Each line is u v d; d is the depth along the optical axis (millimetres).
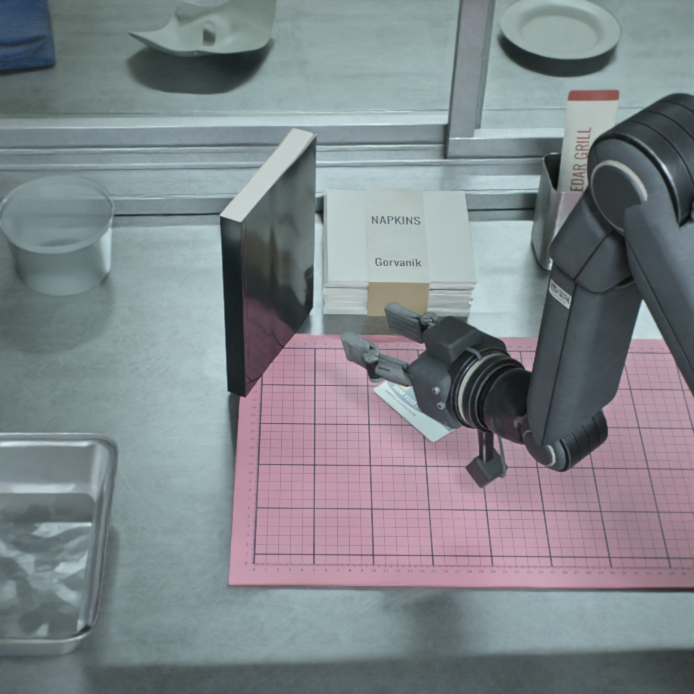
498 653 1115
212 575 1162
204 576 1161
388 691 1087
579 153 1401
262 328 1288
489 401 1076
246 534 1190
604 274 846
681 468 1259
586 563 1178
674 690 1096
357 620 1134
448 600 1151
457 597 1153
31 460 1208
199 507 1214
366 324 1389
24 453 1204
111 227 1486
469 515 1212
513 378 1074
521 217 1520
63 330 1369
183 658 1103
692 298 778
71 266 1439
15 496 1216
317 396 1310
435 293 1381
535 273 1453
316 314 1397
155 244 1468
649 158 766
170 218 1500
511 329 1390
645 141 766
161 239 1475
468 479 1242
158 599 1143
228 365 1286
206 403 1304
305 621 1131
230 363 1283
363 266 1384
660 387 1333
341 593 1152
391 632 1126
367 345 1189
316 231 1492
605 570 1174
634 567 1177
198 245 1469
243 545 1181
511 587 1162
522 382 1071
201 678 1090
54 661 1098
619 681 1100
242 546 1180
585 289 869
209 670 1096
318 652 1111
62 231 1479
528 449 1050
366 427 1283
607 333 925
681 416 1306
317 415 1293
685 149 767
